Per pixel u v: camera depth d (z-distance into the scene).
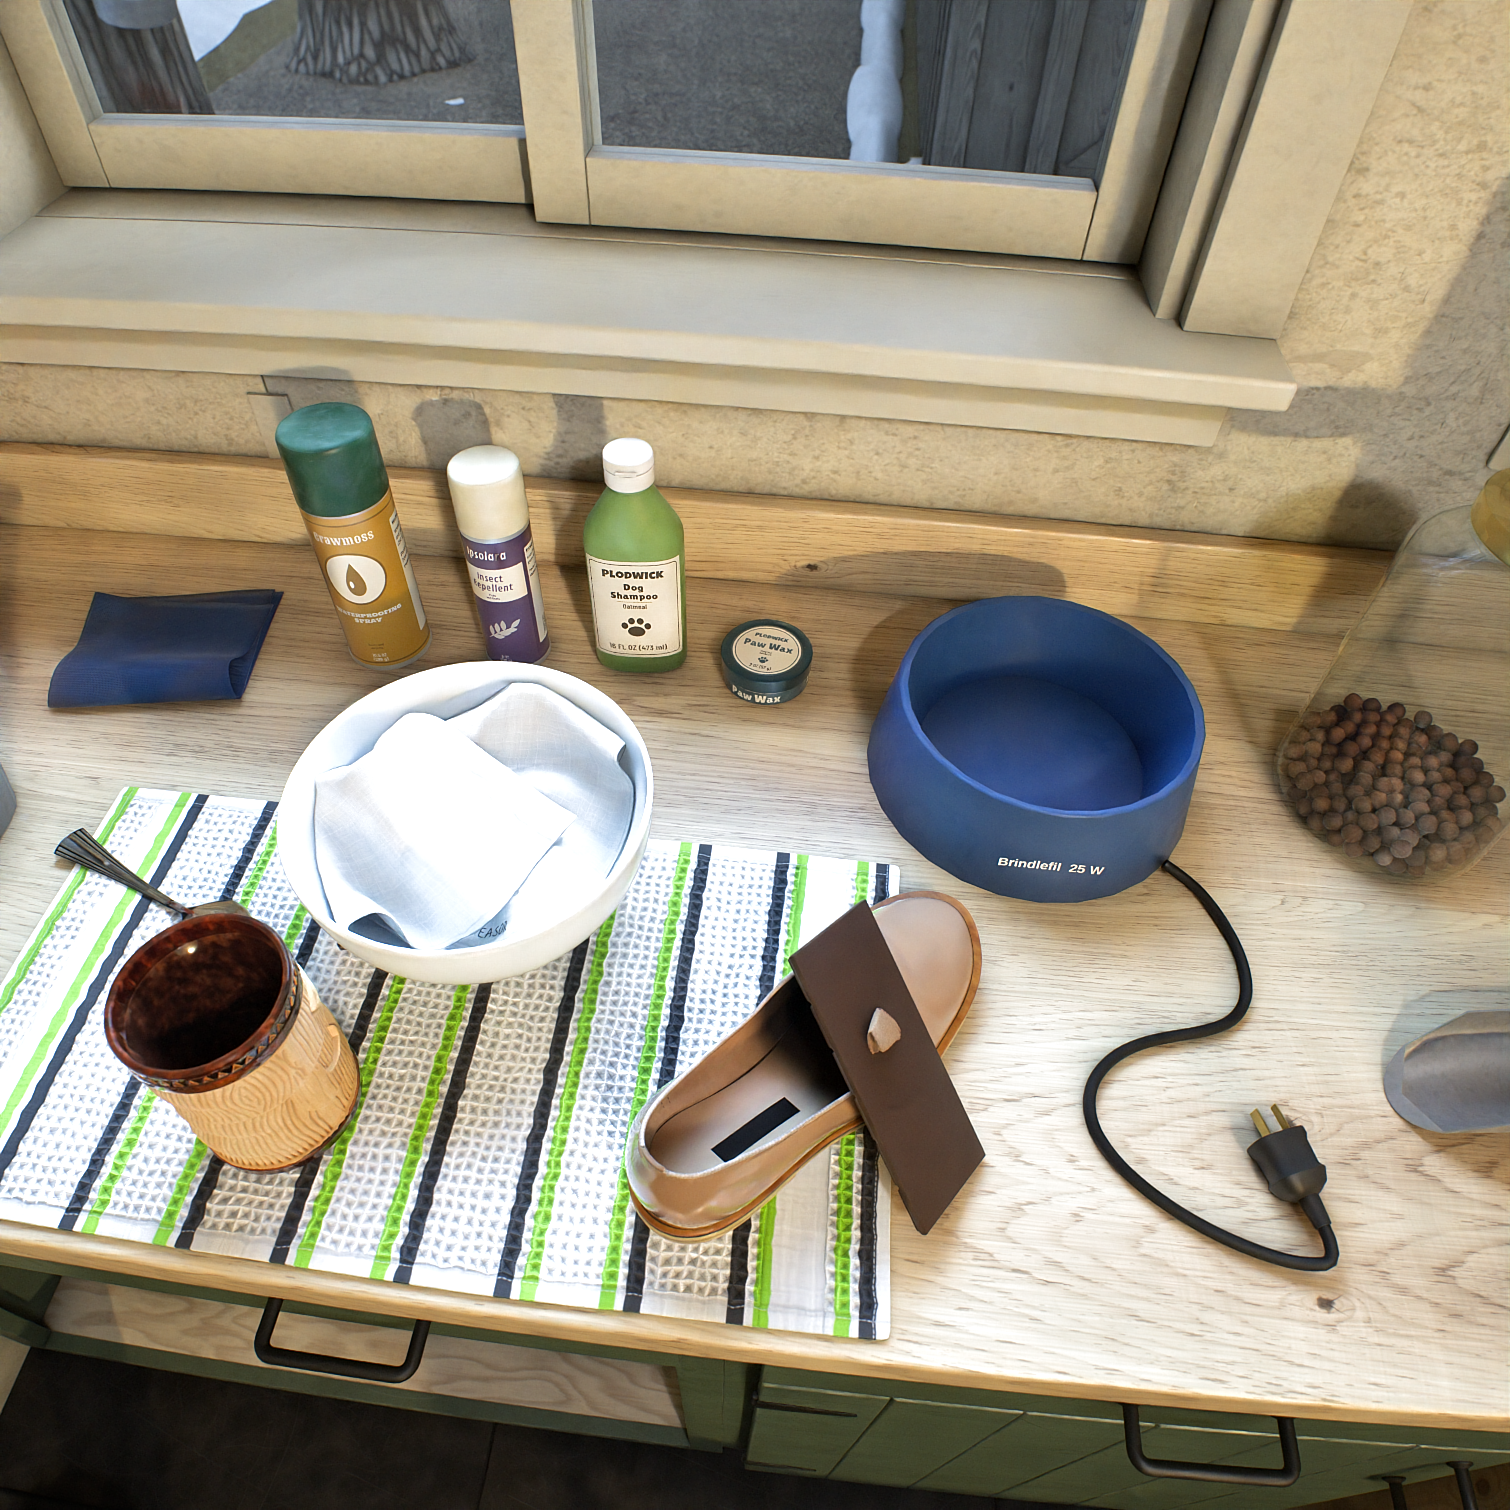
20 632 0.833
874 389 0.747
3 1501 1.151
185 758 0.749
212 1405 1.232
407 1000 0.625
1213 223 0.642
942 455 0.800
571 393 0.775
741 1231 0.543
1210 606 0.856
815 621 0.861
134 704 0.783
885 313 0.692
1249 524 0.816
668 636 0.787
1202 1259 0.540
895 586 0.877
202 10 5.005
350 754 0.663
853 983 0.541
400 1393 1.200
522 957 0.560
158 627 0.830
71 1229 0.532
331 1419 1.228
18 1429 1.204
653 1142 0.546
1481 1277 0.534
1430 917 0.683
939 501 0.832
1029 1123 0.588
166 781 0.735
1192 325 0.684
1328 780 0.730
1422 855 0.682
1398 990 0.647
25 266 0.723
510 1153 0.567
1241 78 0.586
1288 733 0.791
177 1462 1.191
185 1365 1.210
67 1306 1.246
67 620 0.843
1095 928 0.673
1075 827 0.642
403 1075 0.594
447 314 0.679
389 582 0.758
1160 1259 0.540
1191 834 0.725
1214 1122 0.589
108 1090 0.582
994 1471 0.933
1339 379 0.717
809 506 0.832
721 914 0.671
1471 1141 0.583
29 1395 1.228
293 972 0.495
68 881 0.674
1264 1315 0.522
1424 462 0.757
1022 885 0.679
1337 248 0.651
